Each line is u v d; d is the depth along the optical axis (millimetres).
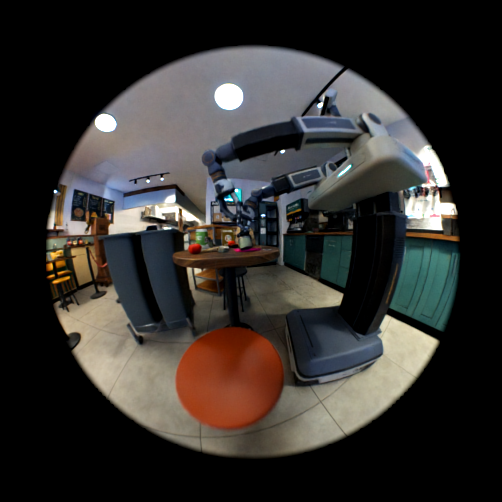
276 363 202
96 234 826
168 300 551
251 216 496
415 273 335
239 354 236
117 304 710
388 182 160
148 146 901
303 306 1028
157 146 991
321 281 1564
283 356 505
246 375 173
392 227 231
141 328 441
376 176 165
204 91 393
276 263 3025
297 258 2171
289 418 143
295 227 2558
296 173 461
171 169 1740
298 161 1812
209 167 293
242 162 1943
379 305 274
